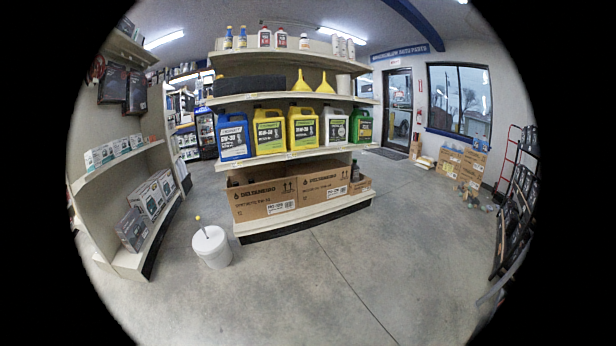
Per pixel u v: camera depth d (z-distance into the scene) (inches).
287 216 39.91
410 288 20.17
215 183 75.64
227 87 24.63
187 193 63.38
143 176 39.84
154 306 10.95
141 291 12.04
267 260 32.69
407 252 30.02
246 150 31.06
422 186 62.50
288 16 63.04
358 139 42.16
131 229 18.60
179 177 57.85
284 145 34.62
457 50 36.96
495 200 32.70
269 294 23.79
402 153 123.73
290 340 14.16
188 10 27.20
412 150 100.91
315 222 43.88
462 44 29.42
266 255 34.21
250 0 39.47
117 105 18.27
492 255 12.45
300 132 34.56
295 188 39.99
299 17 65.04
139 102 29.22
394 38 74.56
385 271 26.59
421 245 30.65
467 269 15.92
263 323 17.22
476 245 20.39
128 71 17.46
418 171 81.46
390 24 56.47
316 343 13.48
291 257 33.81
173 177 52.53
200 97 117.59
